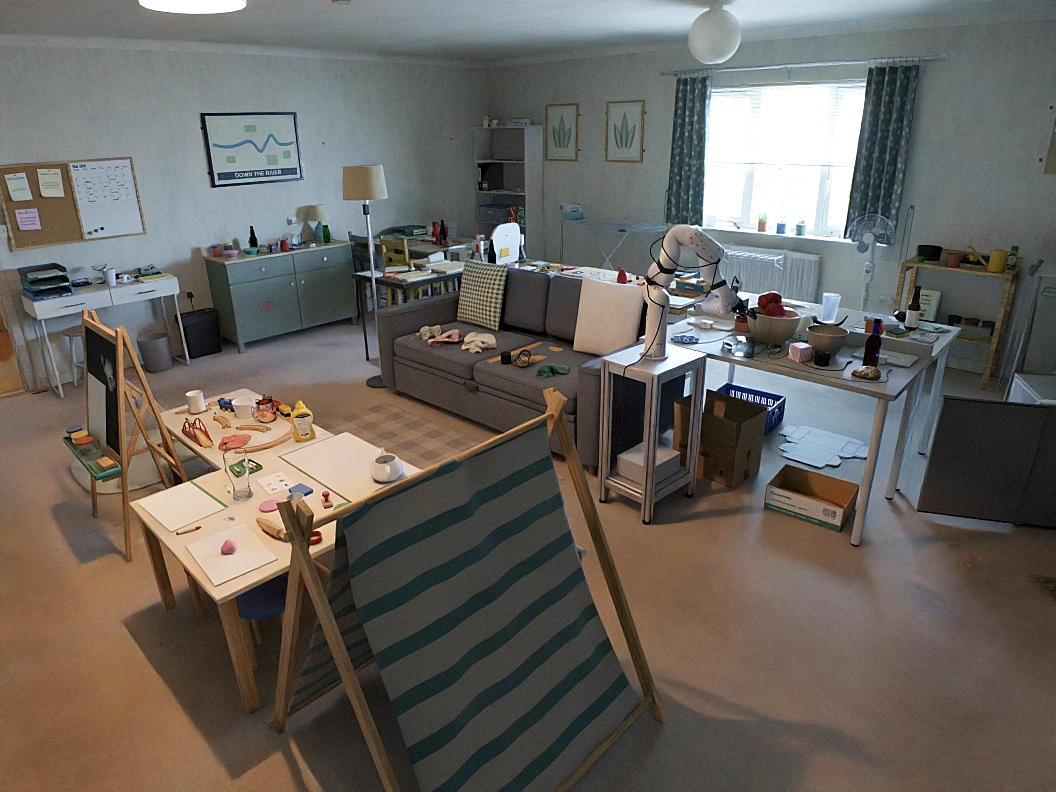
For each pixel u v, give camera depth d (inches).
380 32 197.65
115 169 192.68
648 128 243.47
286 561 79.97
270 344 229.22
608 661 77.44
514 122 275.21
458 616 64.15
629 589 102.84
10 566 109.69
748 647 90.34
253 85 216.94
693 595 101.08
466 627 64.91
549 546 74.61
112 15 151.54
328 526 87.16
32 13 142.49
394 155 264.10
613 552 112.10
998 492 113.37
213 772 73.04
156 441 155.18
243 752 75.63
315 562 110.79
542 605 72.56
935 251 183.31
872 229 182.73
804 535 115.23
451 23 185.51
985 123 172.14
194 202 212.41
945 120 178.47
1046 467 110.15
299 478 99.62
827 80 197.74
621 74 244.79
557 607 73.66
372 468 100.02
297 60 225.71
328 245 233.19
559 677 71.94
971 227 181.39
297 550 54.24
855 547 111.38
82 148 185.46
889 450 144.83
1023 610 94.74
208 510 90.80
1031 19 158.58
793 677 84.93
